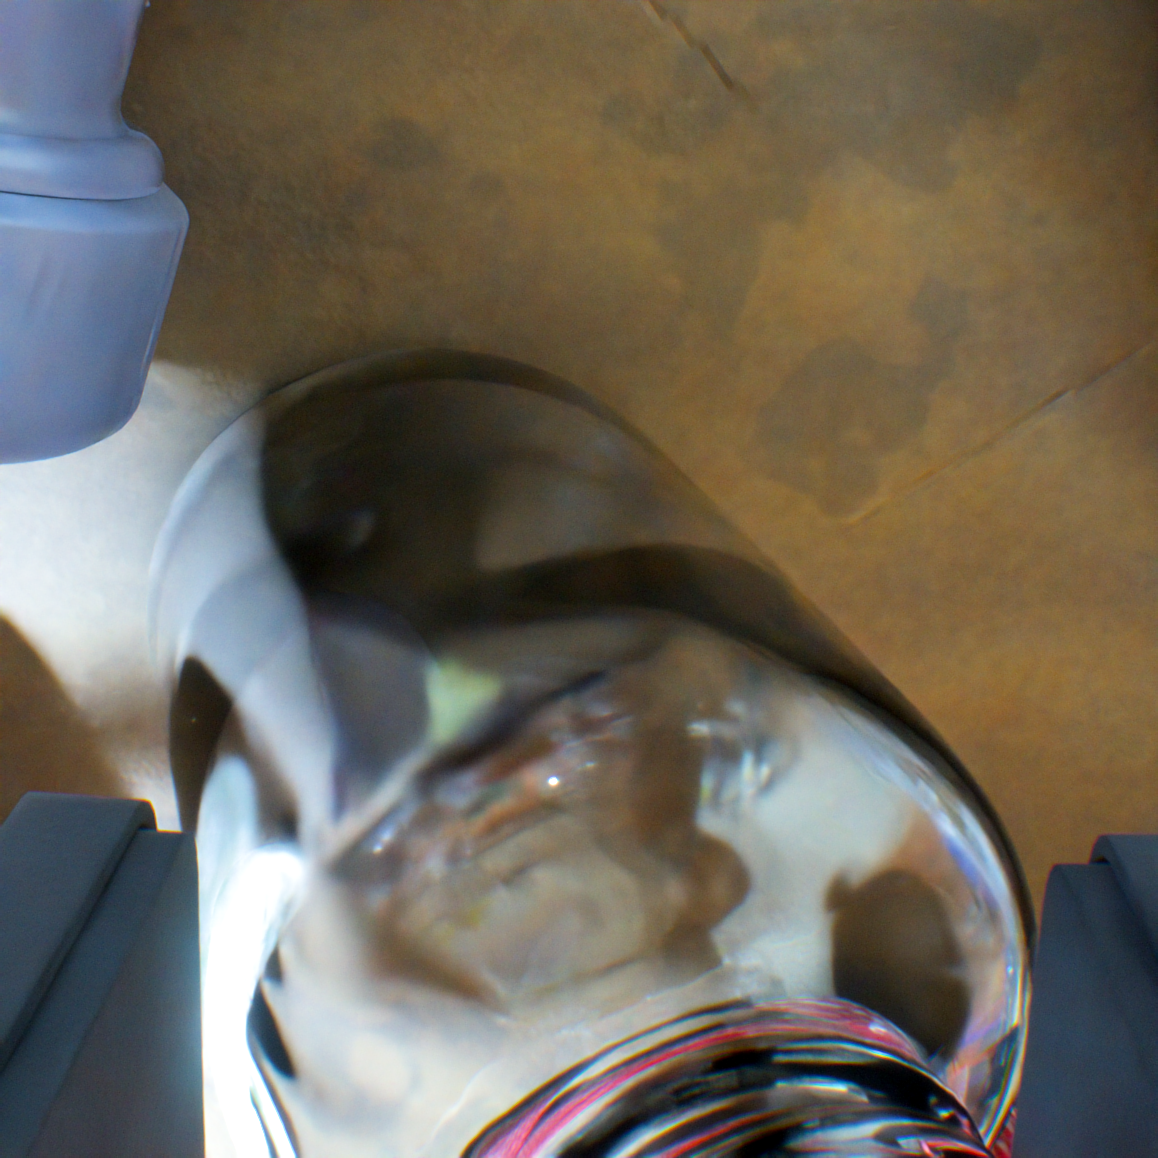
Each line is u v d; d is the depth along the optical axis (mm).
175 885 88
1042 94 162
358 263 156
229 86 152
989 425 167
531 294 159
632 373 161
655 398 162
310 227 155
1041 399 168
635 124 157
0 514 155
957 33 160
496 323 159
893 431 166
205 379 156
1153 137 165
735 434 164
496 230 157
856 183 161
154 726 161
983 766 174
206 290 155
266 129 153
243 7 151
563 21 155
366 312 157
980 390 167
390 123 154
